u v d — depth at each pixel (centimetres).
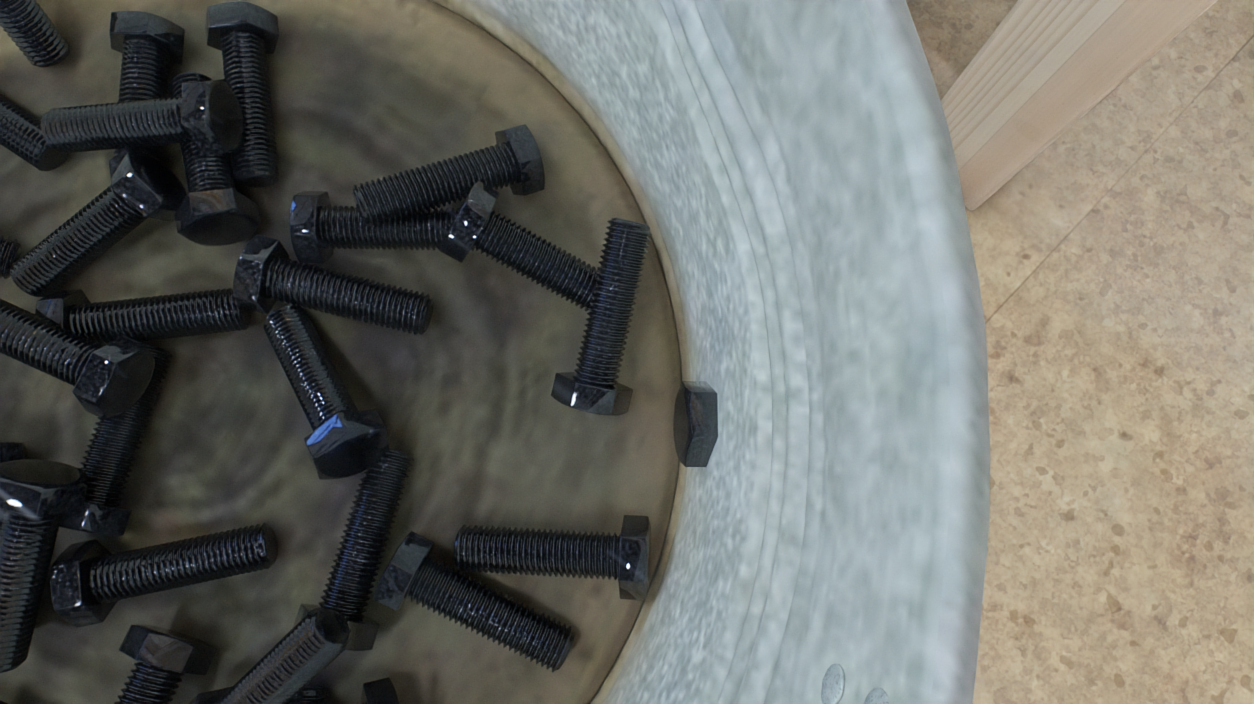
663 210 35.8
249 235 37.9
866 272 18.6
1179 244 39.2
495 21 39.8
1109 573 36.3
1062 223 39.4
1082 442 37.4
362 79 40.2
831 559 19.6
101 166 39.4
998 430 37.5
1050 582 36.3
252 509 36.3
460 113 39.9
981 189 37.5
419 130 39.7
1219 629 35.9
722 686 24.4
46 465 32.6
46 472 32.0
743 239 27.2
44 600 35.7
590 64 35.7
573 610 35.5
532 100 40.0
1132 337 38.4
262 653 35.2
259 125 37.8
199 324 36.2
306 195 36.0
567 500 36.4
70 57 40.5
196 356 37.6
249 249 35.2
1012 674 35.6
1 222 38.9
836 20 18.1
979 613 14.9
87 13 40.9
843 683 17.4
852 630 17.7
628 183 39.0
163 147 39.6
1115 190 39.7
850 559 18.6
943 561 15.0
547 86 40.1
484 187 34.7
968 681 14.6
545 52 38.5
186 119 34.4
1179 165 40.0
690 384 32.0
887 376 17.8
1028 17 28.3
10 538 31.2
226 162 37.6
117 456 34.7
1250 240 39.2
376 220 35.1
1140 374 38.0
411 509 36.3
